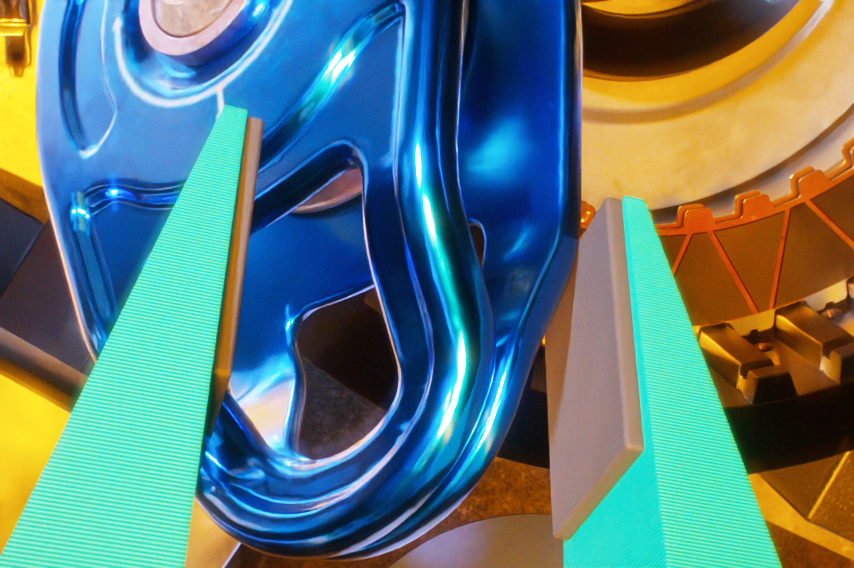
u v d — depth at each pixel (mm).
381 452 141
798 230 280
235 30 157
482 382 137
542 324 144
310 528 142
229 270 126
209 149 133
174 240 125
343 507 140
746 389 260
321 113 147
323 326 237
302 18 150
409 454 137
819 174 278
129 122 165
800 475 423
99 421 111
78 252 164
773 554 123
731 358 268
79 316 161
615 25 282
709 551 121
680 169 307
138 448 110
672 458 127
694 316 281
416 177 134
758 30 287
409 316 139
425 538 1452
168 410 113
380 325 239
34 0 384
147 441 111
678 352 135
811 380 264
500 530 1426
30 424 521
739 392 263
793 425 260
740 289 282
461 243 135
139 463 110
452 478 139
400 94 138
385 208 138
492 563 1362
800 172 281
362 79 144
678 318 138
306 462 149
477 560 1375
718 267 279
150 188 159
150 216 160
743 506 126
